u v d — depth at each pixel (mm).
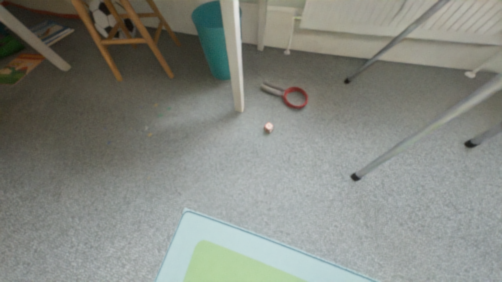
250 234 507
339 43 898
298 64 924
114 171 631
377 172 599
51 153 679
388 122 707
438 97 767
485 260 471
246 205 553
